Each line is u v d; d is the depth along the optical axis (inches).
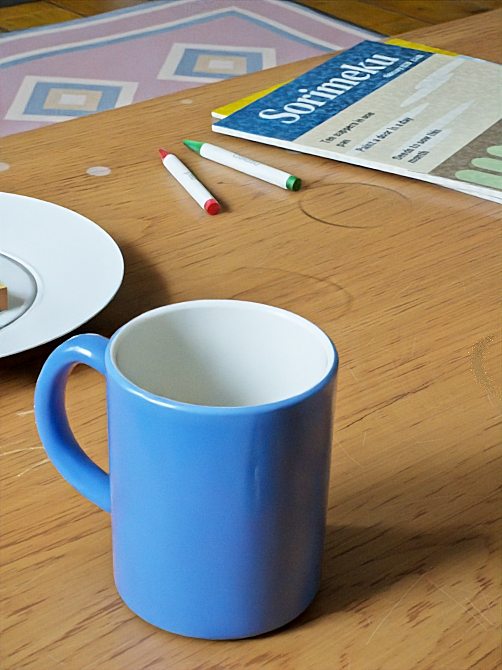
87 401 27.63
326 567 23.54
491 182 36.04
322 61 44.45
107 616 22.39
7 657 21.55
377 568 23.55
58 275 31.07
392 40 45.83
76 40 98.51
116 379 20.75
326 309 30.97
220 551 21.08
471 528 24.52
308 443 20.87
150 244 33.42
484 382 28.55
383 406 27.73
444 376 28.73
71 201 35.32
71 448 23.52
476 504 25.11
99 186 36.12
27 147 38.13
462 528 24.51
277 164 37.57
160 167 37.22
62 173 36.75
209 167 37.29
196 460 20.42
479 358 29.34
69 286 30.52
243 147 38.48
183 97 41.53
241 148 38.42
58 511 24.65
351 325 30.40
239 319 22.78
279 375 22.89
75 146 38.27
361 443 26.63
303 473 21.04
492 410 27.70
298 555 21.68
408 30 103.18
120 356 21.78
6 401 27.56
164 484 20.77
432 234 34.23
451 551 23.97
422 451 26.46
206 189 36.12
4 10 104.88
